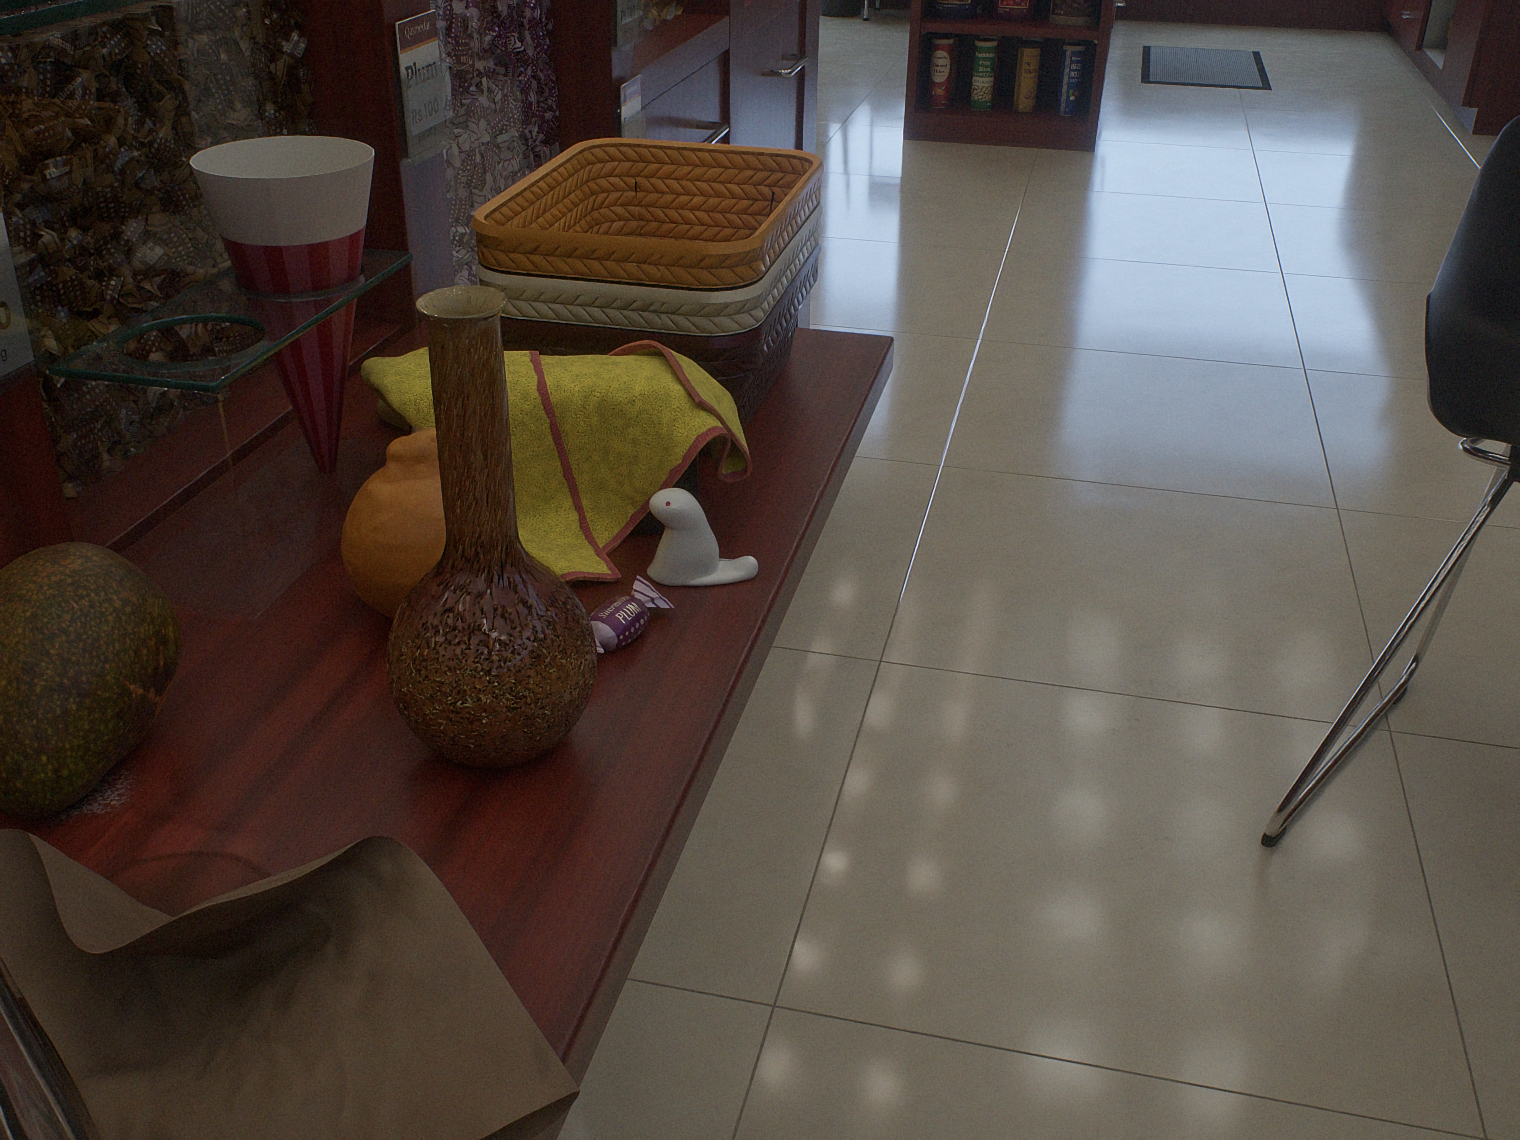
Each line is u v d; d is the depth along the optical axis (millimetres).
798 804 1650
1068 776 1700
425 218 944
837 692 1847
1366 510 2310
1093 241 3572
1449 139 4570
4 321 581
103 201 723
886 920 1487
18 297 587
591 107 1274
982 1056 1334
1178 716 1809
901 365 2836
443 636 500
